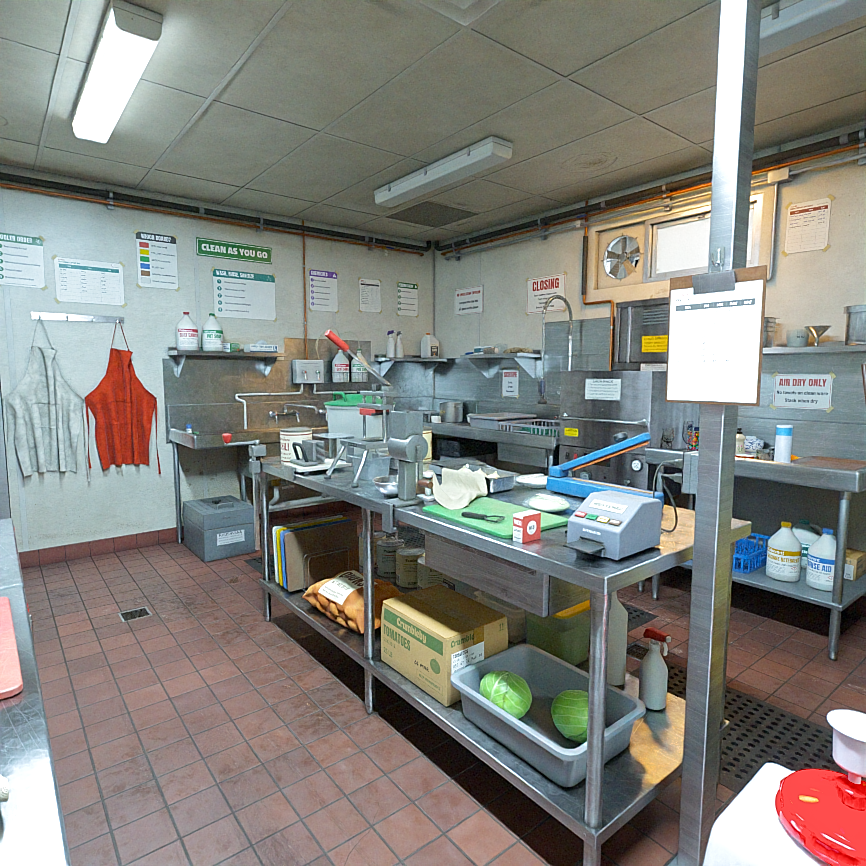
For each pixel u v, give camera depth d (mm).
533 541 1534
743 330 1304
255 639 2856
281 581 2914
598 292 4336
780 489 3416
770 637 2883
